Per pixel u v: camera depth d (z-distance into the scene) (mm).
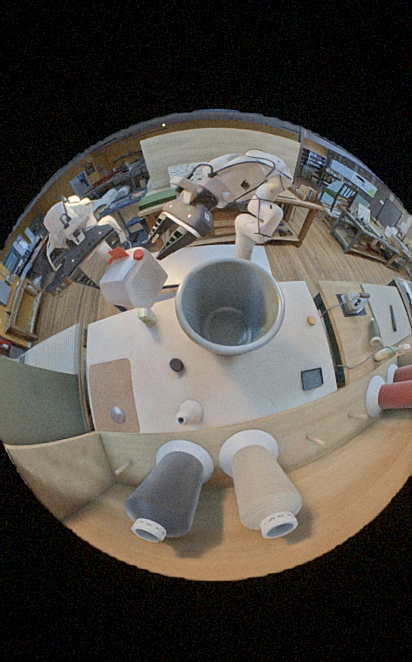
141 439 217
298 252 1790
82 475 122
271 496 76
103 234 218
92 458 168
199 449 206
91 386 615
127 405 594
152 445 214
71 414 511
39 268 2359
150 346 654
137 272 238
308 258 1766
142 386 616
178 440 214
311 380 593
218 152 749
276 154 696
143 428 573
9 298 832
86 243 203
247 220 531
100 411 586
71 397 550
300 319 660
